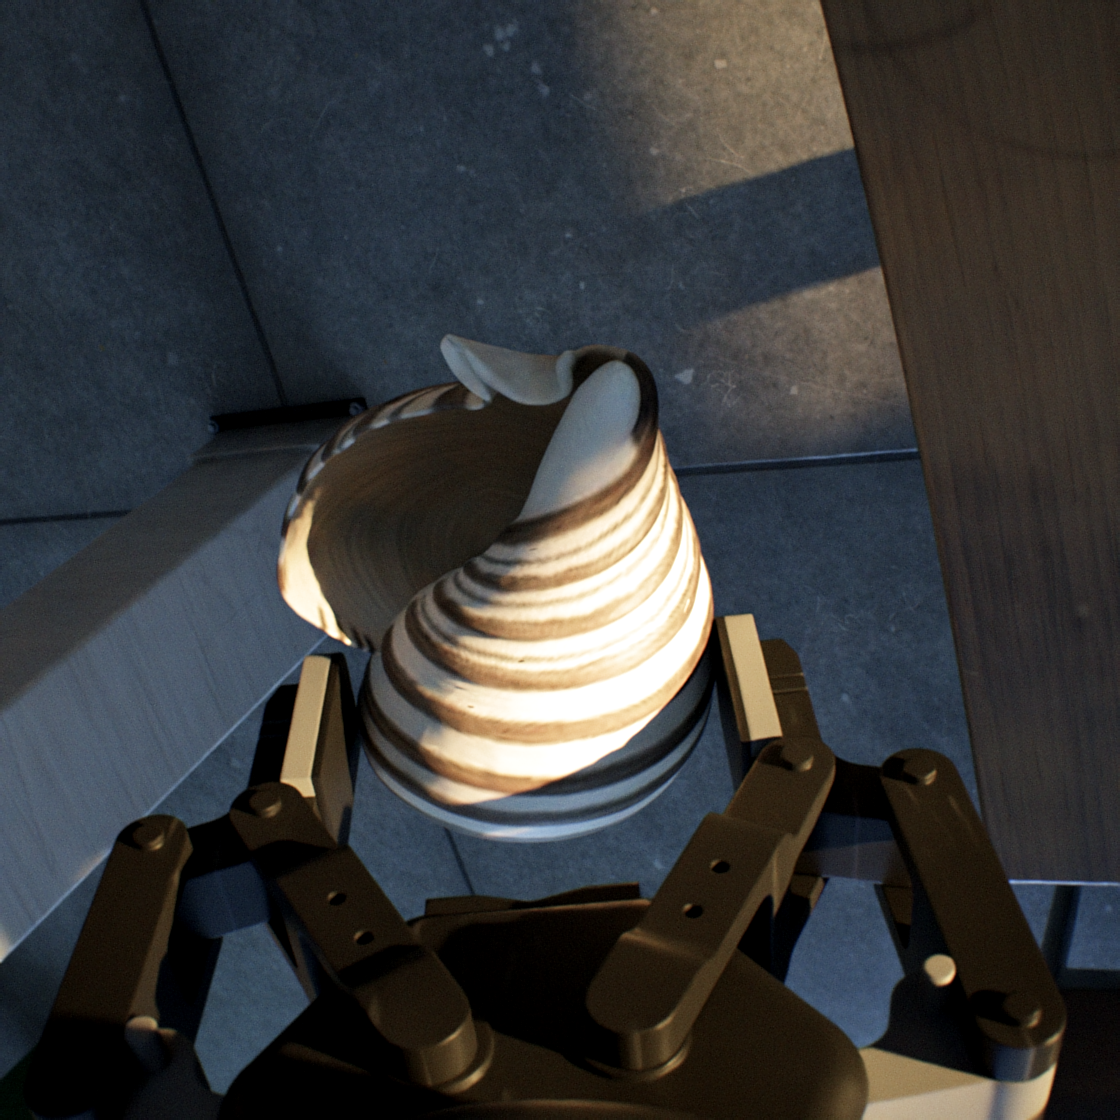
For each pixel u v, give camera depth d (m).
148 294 1.432
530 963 0.187
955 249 0.325
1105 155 0.298
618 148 1.126
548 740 0.232
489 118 1.165
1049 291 0.319
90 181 1.397
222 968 1.989
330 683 0.248
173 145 1.328
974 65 0.303
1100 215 0.305
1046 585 0.354
